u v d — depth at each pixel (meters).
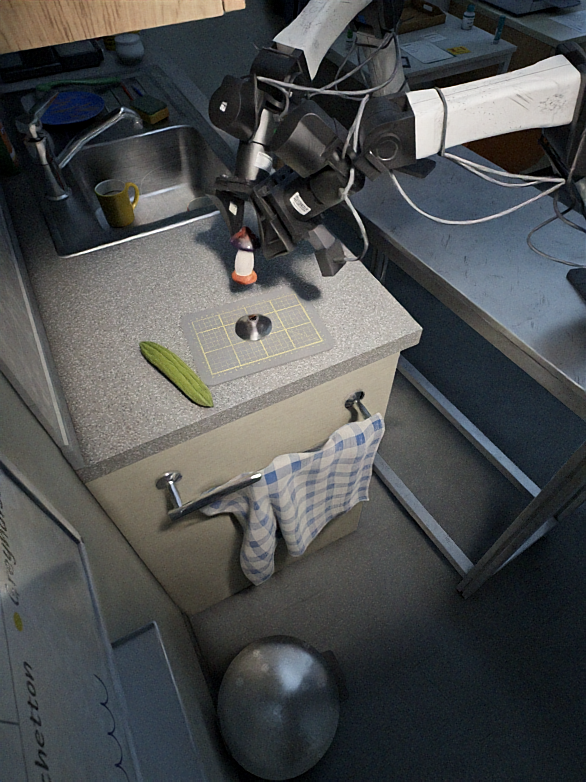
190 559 1.152
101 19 0.366
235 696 1.010
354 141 0.606
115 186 1.329
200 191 1.453
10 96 1.466
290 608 1.465
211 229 1.076
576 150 0.592
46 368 0.775
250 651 1.065
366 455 0.984
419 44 2.138
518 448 1.787
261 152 0.766
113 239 1.050
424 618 1.447
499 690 1.338
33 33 0.354
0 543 0.338
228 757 1.128
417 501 1.518
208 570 1.255
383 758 1.252
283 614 1.455
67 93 1.445
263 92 0.719
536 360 0.824
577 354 0.814
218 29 2.177
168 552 1.069
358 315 0.915
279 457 0.867
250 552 0.992
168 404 0.796
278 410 0.865
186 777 0.441
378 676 1.359
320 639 1.415
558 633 1.422
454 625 1.435
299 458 0.866
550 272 0.937
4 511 0.369
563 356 0.811
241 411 0.814
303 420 0.932
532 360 0.834
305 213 0.692
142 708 0.472
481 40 2.164
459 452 1.778
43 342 0.819
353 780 1.226
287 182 0.705
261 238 0.826
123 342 0.878
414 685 1.346
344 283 0.968
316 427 0.976
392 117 0.573
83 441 0.755
